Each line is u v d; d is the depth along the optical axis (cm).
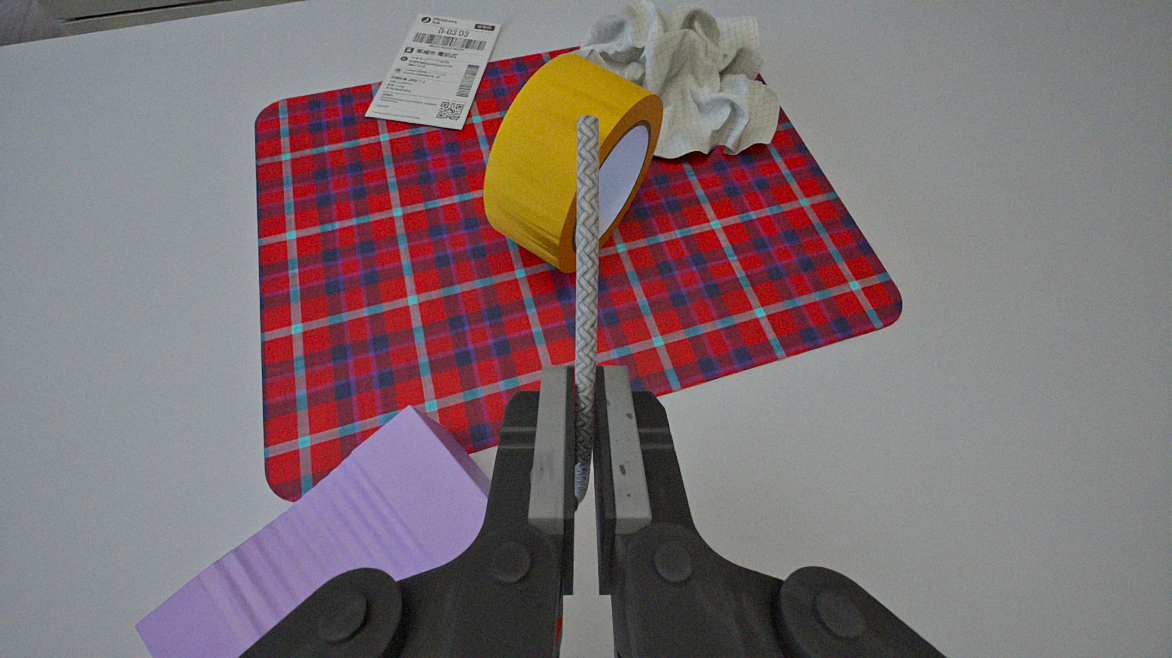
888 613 5.1
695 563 5.6
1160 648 22.5
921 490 25.2
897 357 28.3
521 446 7.8
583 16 40.4
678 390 27.0
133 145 33.1
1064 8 43.0
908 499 25.0
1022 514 24.8
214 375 26.5
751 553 23.7
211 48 37.3
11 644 21.2
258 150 33.0
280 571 16.1
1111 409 27.4
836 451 25.9
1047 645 22.4
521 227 23.6
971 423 26.8
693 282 29.7
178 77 35.9
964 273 30.9
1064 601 23.2
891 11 42.0
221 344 27.3
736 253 30.7
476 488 17.3
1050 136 36.2
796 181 33.3
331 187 31.9
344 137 33.7
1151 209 33.6
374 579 5.3
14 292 28.2
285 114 34.4
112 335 27.3
